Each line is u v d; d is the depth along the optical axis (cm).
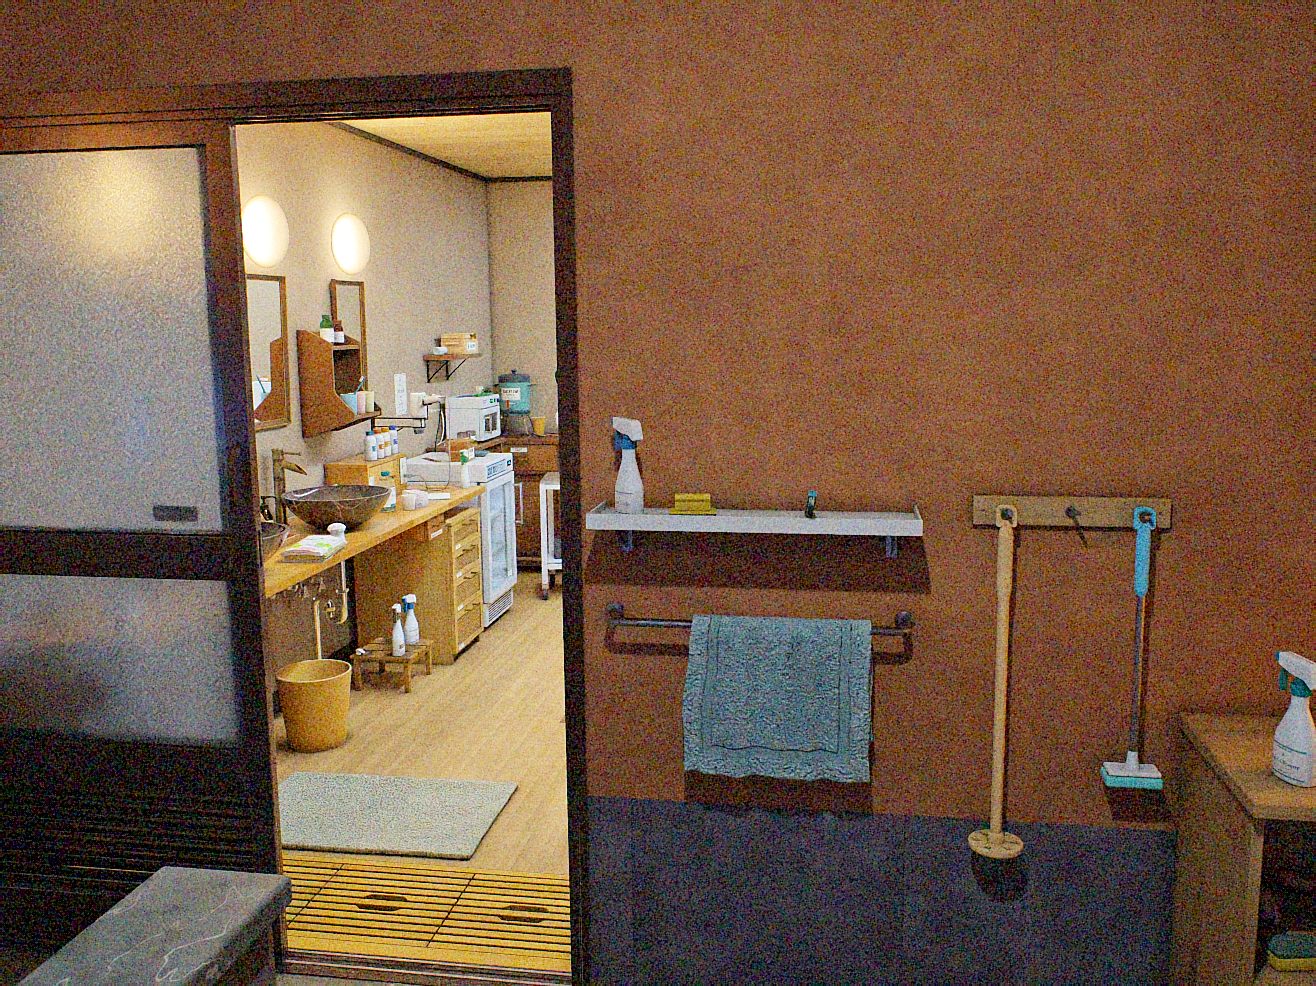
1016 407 224.8
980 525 229.4
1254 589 222.5
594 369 237.8
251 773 268.2
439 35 232.8
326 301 492.5
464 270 669.3
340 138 503.9
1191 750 222.6
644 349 235.4
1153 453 221.8
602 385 238.0
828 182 224.4
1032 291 221.1
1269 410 217.1
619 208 231.9
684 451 237.2
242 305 251.8
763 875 248.3
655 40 225.8
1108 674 229.6
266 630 264.3
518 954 278.6
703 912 252.0
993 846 228.7
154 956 112.2
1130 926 236.5
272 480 448.2
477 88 232.8
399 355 573.8
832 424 231.3
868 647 226.1
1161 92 212.0
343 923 293.8
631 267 233.3
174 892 124.8
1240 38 208.5
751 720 232.3
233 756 268.5
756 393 232.9
